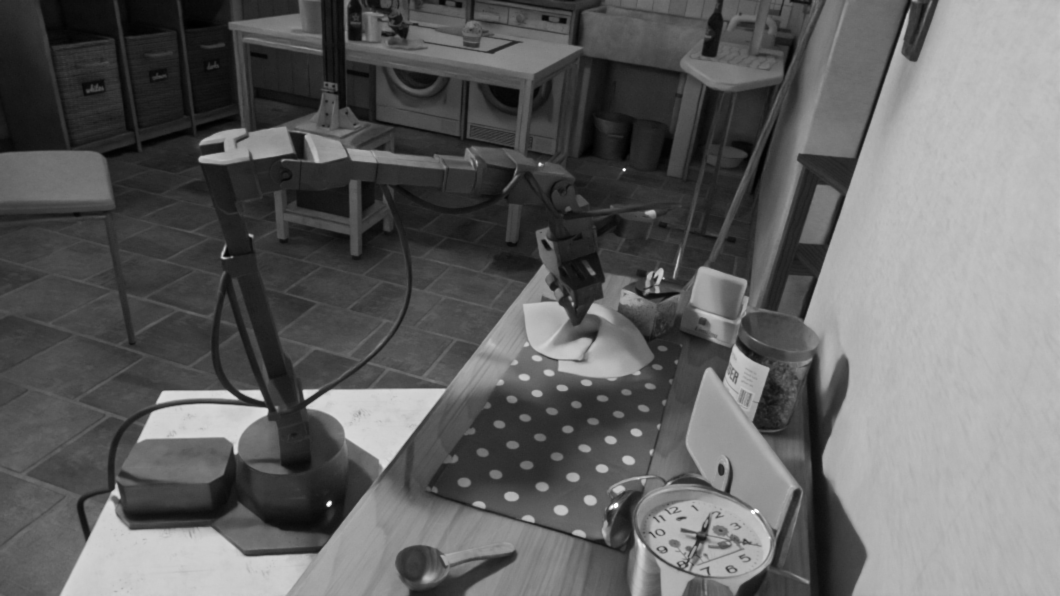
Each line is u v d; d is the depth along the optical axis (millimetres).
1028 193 442
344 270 2717
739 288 949
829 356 922
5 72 3136
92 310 2276
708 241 3400
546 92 4151
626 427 800
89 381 1957
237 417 993
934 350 539
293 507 817
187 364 2077
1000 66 549
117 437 784
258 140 678
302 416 795
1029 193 440
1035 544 338
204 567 769
